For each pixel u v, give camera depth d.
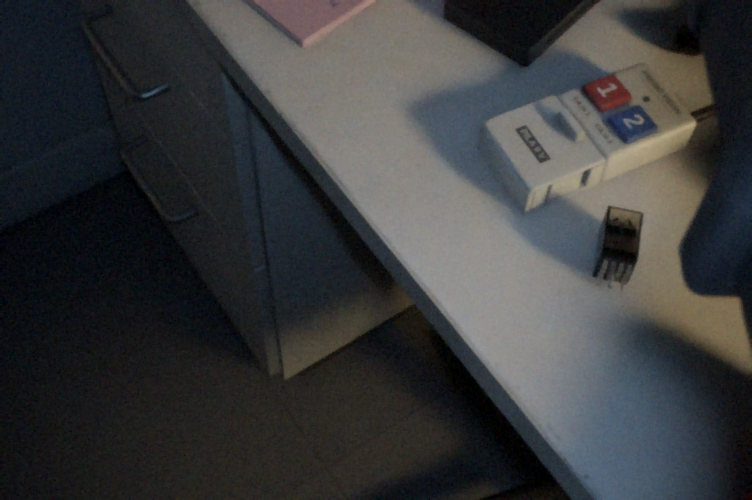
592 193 0.623
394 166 0.633
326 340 1.290
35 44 1.289
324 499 1.268
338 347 1.328
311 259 1.111
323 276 1.157
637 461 0.526
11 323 1.400
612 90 0.629
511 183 0.611
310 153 0.640
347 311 1.264
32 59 1.304
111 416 1.325
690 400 0.546
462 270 0.590
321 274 1.150
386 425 1.325
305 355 1.285
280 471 1.287
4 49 1.266
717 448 0.531
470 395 1.352
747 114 0.151
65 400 1.337
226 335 1.396
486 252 0.598
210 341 1.390
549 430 0.535
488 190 0.623
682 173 0.634
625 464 0.525
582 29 0.703
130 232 1.490
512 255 0.597
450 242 0.601
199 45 0.826
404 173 0.630
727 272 0.172
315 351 1.295
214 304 1.423
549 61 0.686
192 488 1.273
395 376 1.366
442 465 1.296
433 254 0.596
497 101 0.665
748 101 0.174
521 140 0.612
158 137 1.156
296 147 0.658
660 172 0.634
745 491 0.518
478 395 1.352
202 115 0.929
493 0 0.689
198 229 1.215
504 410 0.563
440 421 1.330
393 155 0.637
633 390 0.549
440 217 0.611
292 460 1.296
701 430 0.536
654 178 0.631
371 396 1.348
